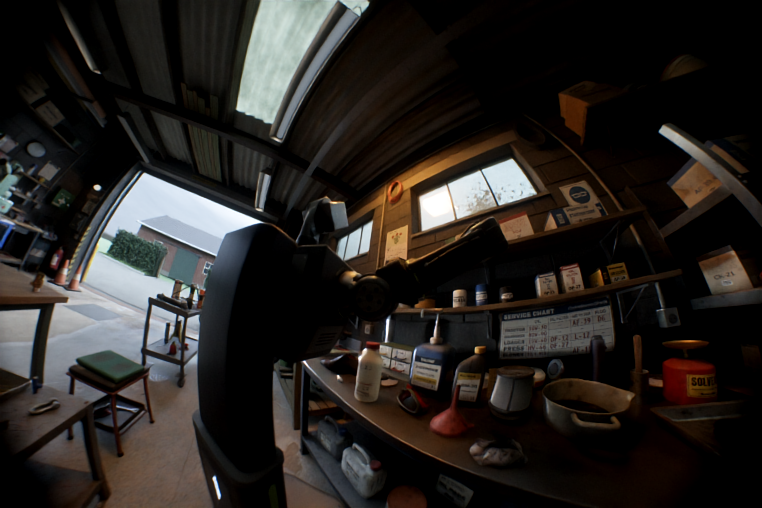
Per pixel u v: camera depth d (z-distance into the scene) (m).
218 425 0.074
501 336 0.563
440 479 0.199
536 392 0.227
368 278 0.291
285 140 1.481
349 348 1.424
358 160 1.885
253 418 0.101
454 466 0.096
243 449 0.063
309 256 0.276
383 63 0.646
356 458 0.340
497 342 0.578
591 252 0.246
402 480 0.257
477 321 0.716
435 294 1.000
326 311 0.275
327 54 0.422
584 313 0.232
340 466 0.343
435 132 1.401
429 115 1.177
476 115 0.979
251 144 1.268
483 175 1.002
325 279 0.274
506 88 0.501
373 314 0.273
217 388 0.100
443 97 0.836
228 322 0.132
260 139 1.362
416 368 0.522
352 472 0.273
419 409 0.322
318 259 0.268
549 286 0.329
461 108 0.971
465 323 0.768
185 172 1.337
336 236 2.885
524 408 0.157
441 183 1.381
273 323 0.186
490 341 0.608
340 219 0.462
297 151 1.825
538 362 0.344
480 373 0.342
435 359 0.482
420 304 0.818
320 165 2.149
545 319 0.399
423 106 1.001
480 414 0.245
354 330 1.513
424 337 0.939
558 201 0.415
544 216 0.497
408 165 1.732
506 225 0.572
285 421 0.761
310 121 1.365
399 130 1.494
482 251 0.266
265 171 1.659
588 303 0.225
